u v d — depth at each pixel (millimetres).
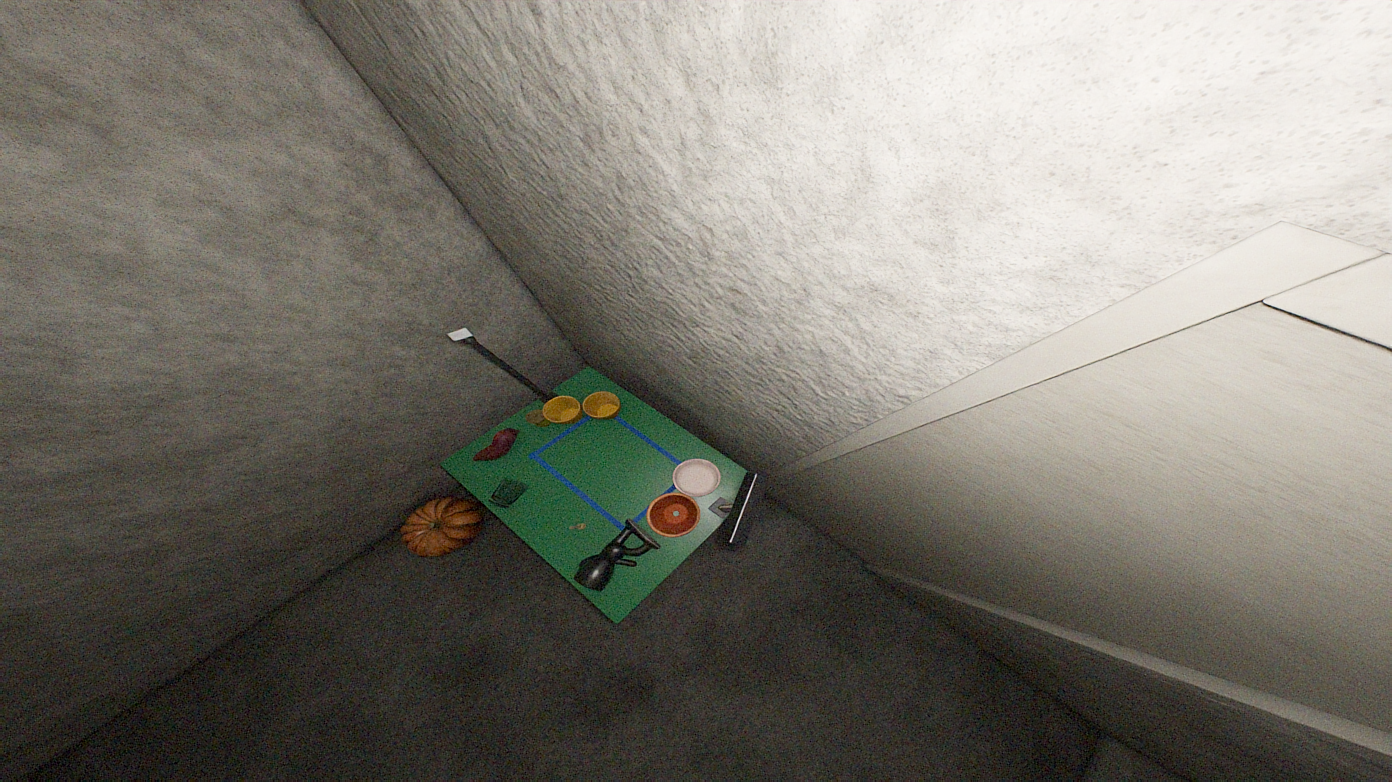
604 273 693
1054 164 185
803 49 210
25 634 978
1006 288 251
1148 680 699
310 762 1426
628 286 673
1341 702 445
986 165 202
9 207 510
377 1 424
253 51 547
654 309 687
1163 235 182
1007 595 893
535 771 1421
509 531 1859
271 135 619
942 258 262
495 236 953
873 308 343
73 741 1422
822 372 498
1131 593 534
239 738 1458
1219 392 250
